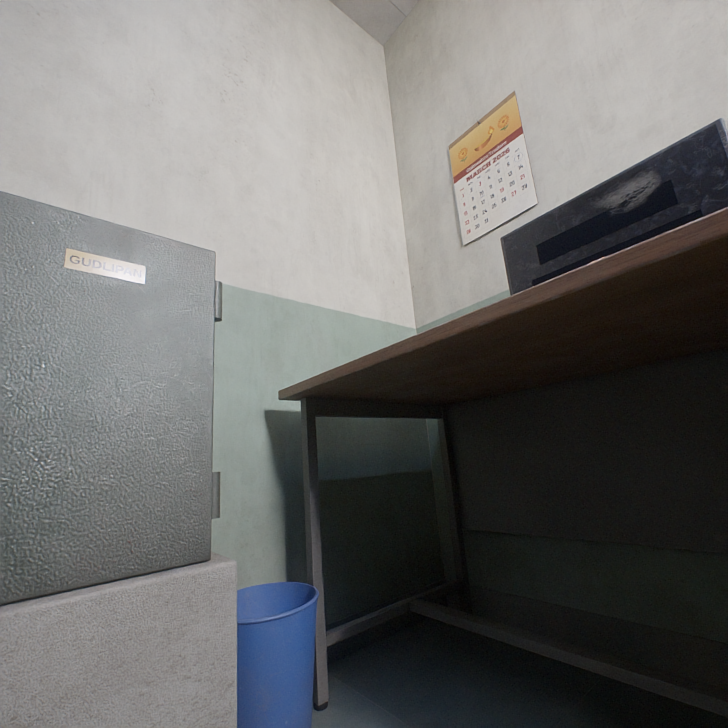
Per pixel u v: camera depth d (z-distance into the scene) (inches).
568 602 43.16
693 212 30.92
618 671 27.67
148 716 18.19
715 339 29.78
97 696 17.24
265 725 28.02
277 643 29.09
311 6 67.67
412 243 67.99
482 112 58.58
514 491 46.72
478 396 49.97
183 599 20.16
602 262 17.57
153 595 19.38
